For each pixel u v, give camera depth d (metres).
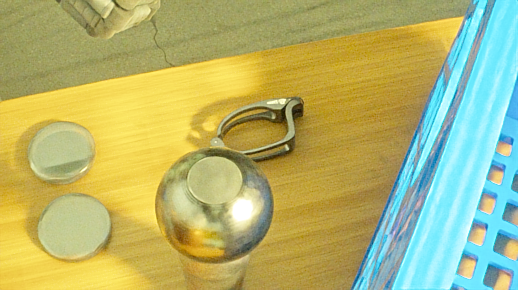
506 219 0.474
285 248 0.453
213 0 1.724
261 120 0.505
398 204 0.289
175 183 0.319
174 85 0.517
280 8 1.723
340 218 0.467
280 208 0.468
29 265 0.435
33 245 0.442
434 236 0.154
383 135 0.505
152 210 0.461
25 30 1.638
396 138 0.504
